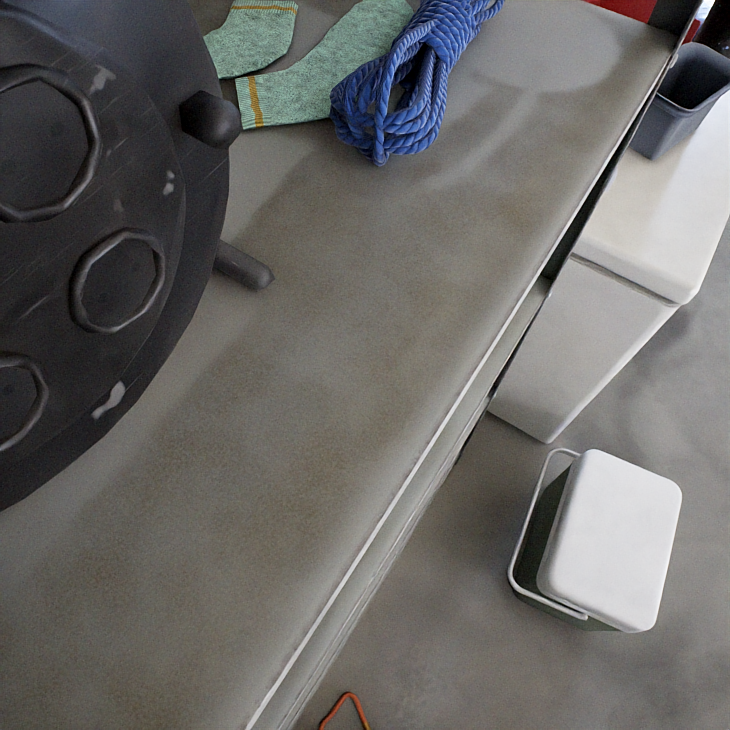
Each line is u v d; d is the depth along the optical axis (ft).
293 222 1.249
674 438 5.495
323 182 1.309
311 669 1.963
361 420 1.021
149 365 0.905
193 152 0.737
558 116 1.430
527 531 5.062
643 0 3.656
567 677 4.488
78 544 0.911
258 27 1.574
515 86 1.488
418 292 1.157
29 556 0.901
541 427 5.123
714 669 4.500
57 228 0.581
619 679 4.476
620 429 5.541
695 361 5.918
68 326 0.670
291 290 1.159
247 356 1.084
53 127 0.513
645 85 1.500
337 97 1.254
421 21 1.336
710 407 5.658
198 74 0.673
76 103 0.520
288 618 0.861
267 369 1.070
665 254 3.060
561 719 4.341
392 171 1.327
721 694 4.408
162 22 0.588
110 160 0.595
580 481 4.162
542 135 1.394
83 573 0.889
